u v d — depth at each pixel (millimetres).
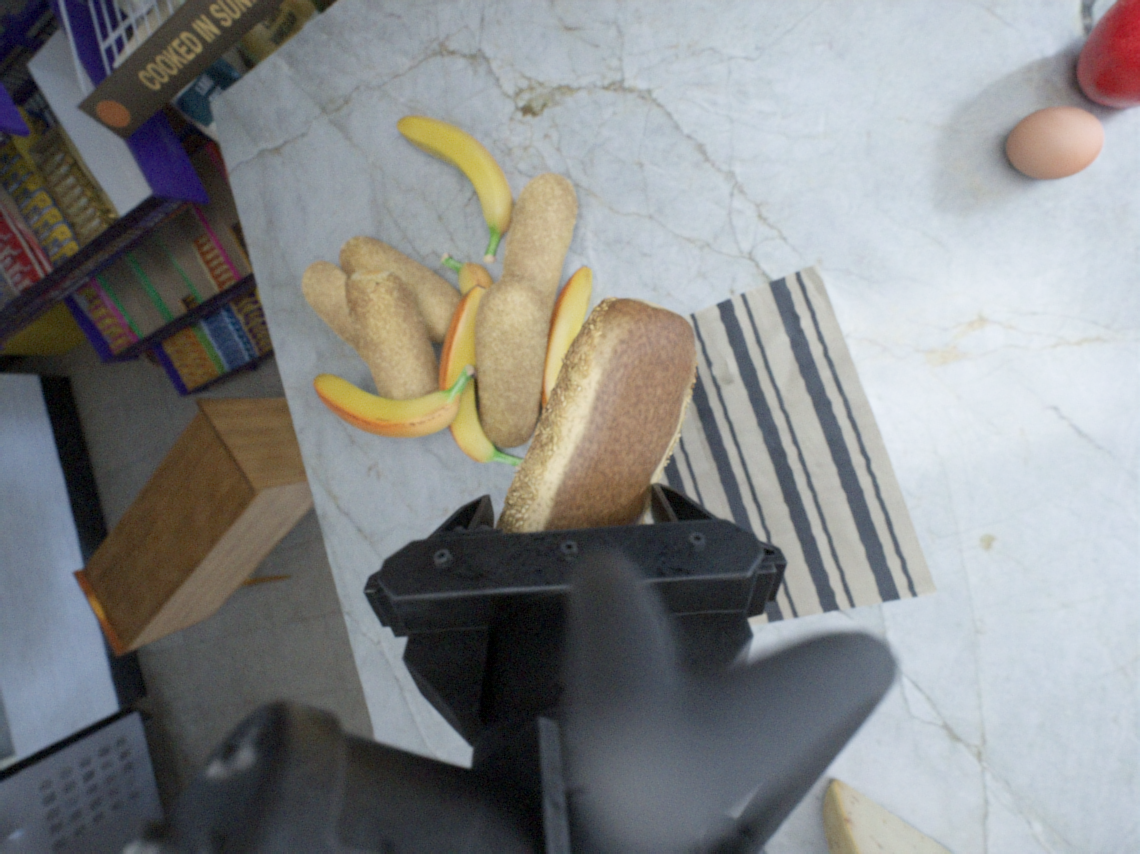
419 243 546
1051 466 362
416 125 499
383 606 163
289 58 598
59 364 2318
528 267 442
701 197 438
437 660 142
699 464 450
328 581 1786
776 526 430
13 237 971
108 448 2216
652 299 458
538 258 440
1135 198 338
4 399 2064
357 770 69
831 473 412
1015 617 374
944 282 379
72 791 1885
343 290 516
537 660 125
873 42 387
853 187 397
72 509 2160
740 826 113
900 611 401
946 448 384
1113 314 345
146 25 718
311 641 1832
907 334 389
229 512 1151
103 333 1384
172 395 2040
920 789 402
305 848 54
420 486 563
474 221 520
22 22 820
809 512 420
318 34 581
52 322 2076
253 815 55
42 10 813
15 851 1718
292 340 621
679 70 439
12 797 1747
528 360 418
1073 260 351
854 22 390
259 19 643
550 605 137
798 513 423
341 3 567
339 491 607
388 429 447
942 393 383
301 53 591
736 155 426
